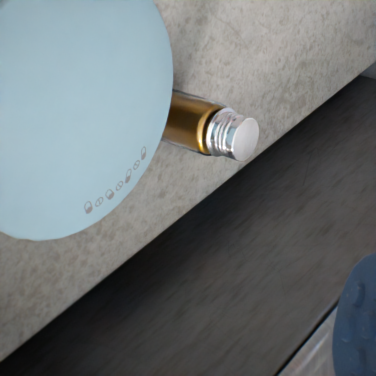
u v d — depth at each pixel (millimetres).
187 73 336
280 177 421
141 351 316
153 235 345
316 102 439
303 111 429
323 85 441
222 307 335
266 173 425
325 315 329
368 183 410
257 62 379
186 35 329
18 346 293
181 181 352
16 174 229
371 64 488
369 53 480
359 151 438
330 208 393
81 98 238
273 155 441
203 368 306
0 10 215
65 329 330
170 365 308
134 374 306
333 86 451
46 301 299
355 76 472
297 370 306
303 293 340
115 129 255
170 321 330
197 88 344
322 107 486
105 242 319
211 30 342
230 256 365
